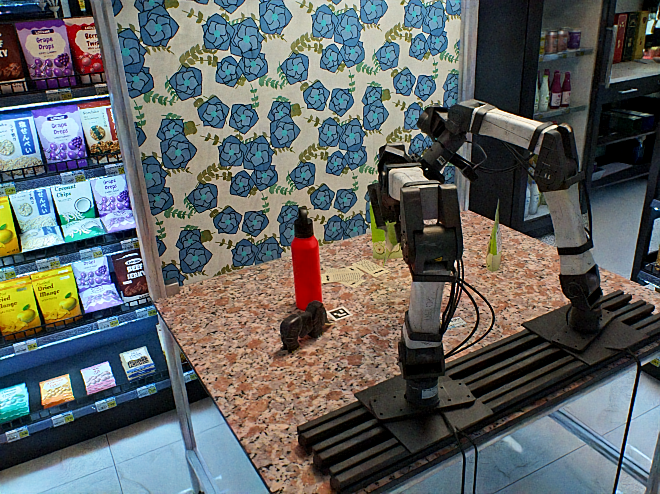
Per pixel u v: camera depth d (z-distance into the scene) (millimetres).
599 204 4235
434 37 1924
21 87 1790
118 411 2334
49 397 2203
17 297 2008
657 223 3891
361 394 1219
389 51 1858
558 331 1371
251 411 1258
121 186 2242
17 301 2010
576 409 2339
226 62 1616
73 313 2112
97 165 1944
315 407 1260
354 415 1172
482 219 2127
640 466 1786
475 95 3593
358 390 1303
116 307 2198
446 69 1991
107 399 2242
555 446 2168
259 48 1648
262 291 1728
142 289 2198
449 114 1404
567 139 1284
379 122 1930
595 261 3454
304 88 1757
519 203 3487
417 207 965
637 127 4171
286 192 1847
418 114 1997
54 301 2073
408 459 1094
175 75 1561
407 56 1897
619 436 2197
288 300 1673
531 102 3254
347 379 1340
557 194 1287
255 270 1852
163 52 1526
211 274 1814
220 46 1593
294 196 1866
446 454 1127
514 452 2151
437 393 1161
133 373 2316
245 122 1702
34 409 2207
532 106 3268
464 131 1448
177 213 1693
